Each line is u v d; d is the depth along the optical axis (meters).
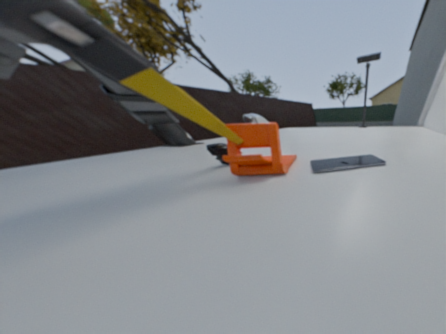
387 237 0.093
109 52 0.098
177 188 0.170
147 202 0.143
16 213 0.132
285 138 0.541
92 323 0.058
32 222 0.119
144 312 0.060
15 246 0.096
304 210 0.123
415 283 0.068
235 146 0.185
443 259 0.078
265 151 0.343
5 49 0.097
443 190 0.147
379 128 0.800
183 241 0.095
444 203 0.126
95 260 0.084
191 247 0.091
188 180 0.192
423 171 0.196
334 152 0.312
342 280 0.070
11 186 0.191
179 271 0.076
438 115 0.603
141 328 0.056
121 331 0.055
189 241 0.095
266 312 0.059
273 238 0.095
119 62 0.102
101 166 0.267
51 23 0.076
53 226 0.113
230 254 0.085
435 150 0.301
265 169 0.188
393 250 0.084
